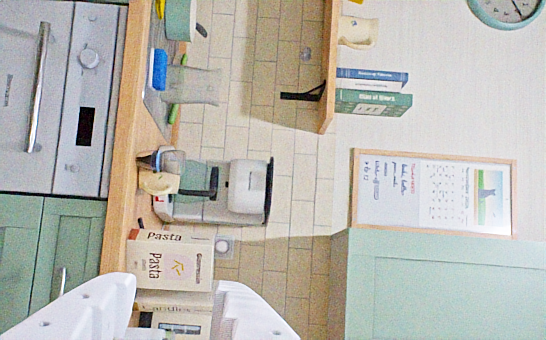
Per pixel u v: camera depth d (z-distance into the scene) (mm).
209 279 1391
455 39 2067
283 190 1954
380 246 1612
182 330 1617
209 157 1964
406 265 1614
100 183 1373
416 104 2025
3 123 1374
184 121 1981
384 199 1961
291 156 1973
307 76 2020
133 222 1427
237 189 1662
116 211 1316
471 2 2065
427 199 1965
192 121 1982
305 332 1884
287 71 2020
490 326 1596
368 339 1572
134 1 1395
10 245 1337
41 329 95
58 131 1377
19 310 1315
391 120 2013
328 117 1771
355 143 1997
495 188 1979
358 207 1954
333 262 1851
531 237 1965
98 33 1411
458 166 1986
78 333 96
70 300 104
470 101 2033
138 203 1473
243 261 1913
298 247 1926
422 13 2078
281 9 2055
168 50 1810
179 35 1711
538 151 2012
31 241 1339
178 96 1872
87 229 1355
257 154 1971
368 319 1581
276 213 1941
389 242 1615
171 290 1453
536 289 1616
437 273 1614
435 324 1592
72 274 1338
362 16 2070
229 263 1911
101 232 1347
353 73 1832
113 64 1417
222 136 1977
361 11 2073
